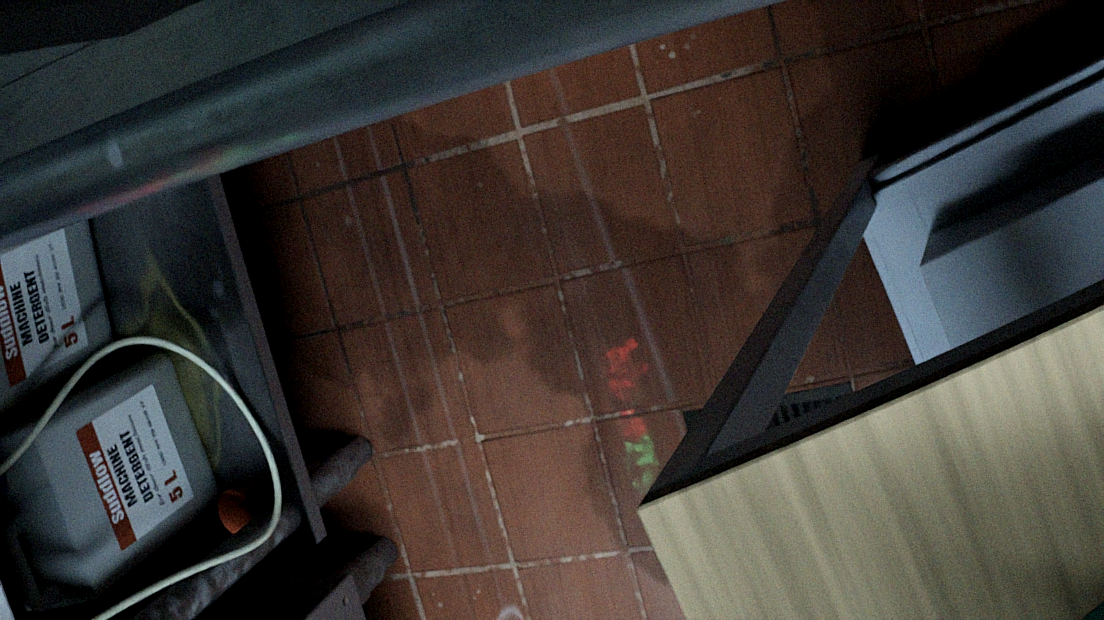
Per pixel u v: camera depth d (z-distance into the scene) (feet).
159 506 4.613
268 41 1.698
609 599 5.110
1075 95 3.458
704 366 4.680
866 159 4.157
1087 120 3.463
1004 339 1.764
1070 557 1.736
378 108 1.643
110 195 1.849
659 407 4.801
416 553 5.421
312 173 5.112
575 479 5.015
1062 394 1.683
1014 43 3.941
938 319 3.801
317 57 1.642
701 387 4.707
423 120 4.855
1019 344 1.695
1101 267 3.246
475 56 1.552
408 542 5.422
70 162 1.849
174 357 4.859
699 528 1.959
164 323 4.834
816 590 1.910
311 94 1.650
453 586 5.394
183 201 4.641
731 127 4.400
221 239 4.617
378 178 5.003
